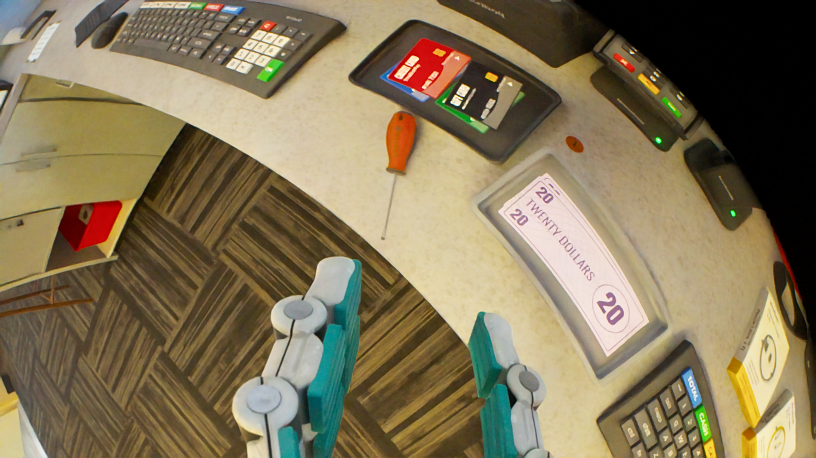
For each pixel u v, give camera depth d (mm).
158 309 1777
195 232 1450
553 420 283
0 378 3330
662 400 180
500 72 115
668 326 150
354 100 219
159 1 138
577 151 131
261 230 1303
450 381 1217
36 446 3660
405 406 1358
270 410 86
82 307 2114
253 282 1442
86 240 1496
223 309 1581
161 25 184
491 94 141
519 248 228
